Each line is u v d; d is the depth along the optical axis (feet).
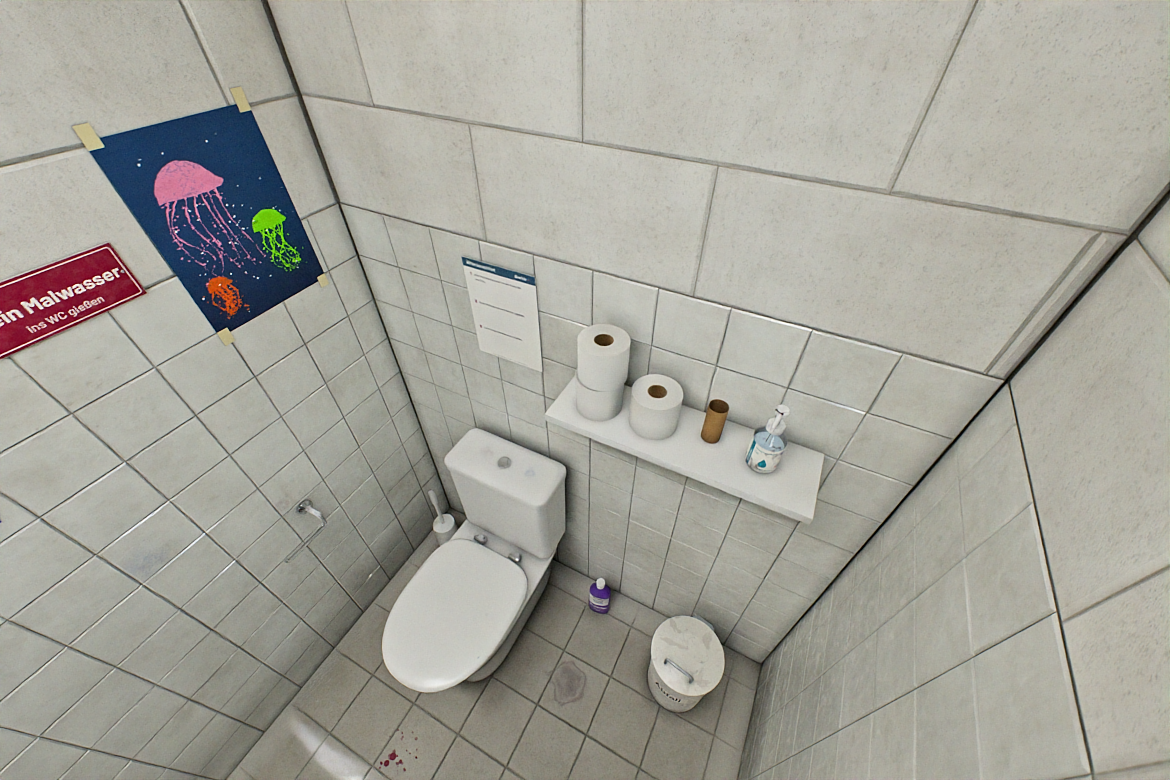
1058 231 2.006
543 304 3.688
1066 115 1.786
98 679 3.542
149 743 4.088
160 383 3.280
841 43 1.950
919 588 2.612
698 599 5.588
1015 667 1.708
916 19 1.810
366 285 4.594
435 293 4.222
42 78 2.377
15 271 2.505
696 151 2.471
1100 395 1.773
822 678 3.610
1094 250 1.994
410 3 2.674
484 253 3.634
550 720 5.438
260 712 5.163
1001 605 1.900
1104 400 1.744
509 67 2.644
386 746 5.251
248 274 3.568
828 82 2.048
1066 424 1.902
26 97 2.351
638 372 3.677
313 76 3.321
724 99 2.266
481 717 5.453
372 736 5.312
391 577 6.598
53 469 2.909
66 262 2.659
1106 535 1.526
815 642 4.086
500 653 5.578
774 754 4.109
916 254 2.302
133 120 2.728
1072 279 2.087
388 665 4.524
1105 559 1.498
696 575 5.237
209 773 4.795
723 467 3.223
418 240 3.886
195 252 3.211
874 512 3.465
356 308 4.575
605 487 4.958
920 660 2.346
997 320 2.320
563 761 5.168
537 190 3.062
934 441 2.885
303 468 4.621
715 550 4.748
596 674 5.784
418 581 5.098
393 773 5.079
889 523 3.382
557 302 3.605
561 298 3.560
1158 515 1.374
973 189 2.049
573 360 3.936
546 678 5.748
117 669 3.647
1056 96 1.767
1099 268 2.030
